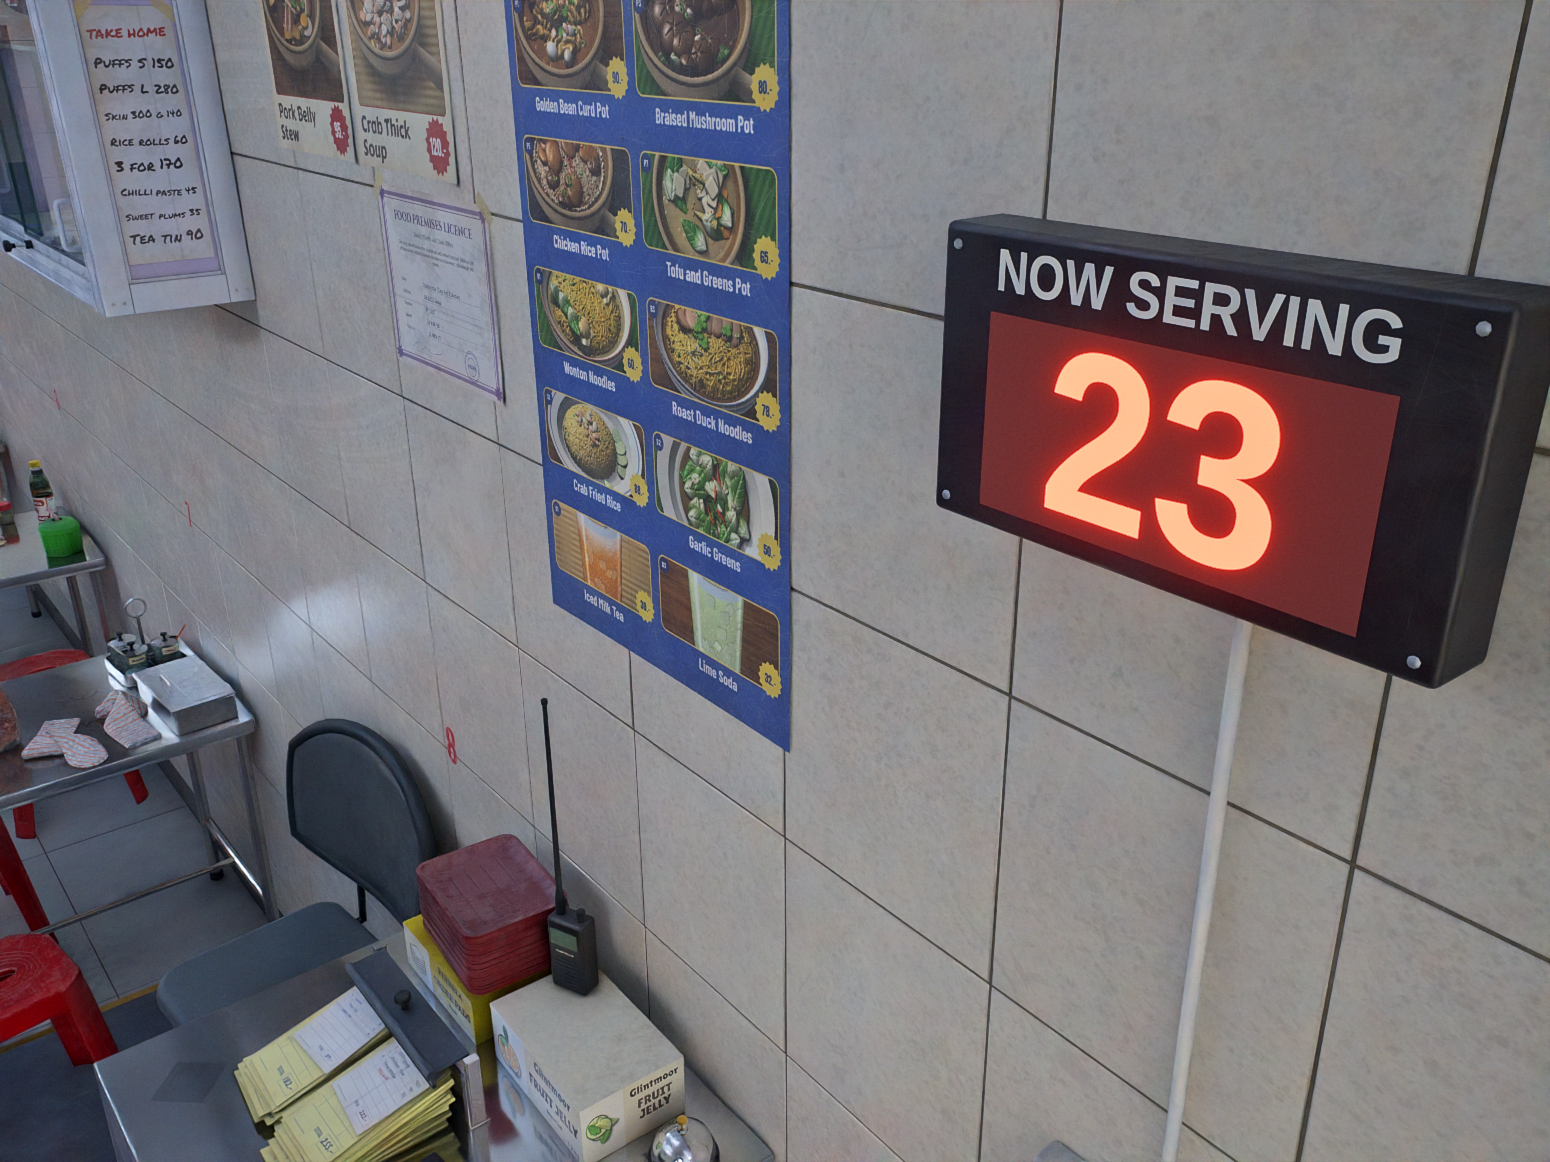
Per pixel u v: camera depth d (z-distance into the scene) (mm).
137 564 3889
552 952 1778
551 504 1696
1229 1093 1038
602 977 1816
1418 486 734
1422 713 831
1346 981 926
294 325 2301
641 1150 1658
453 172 1675
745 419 1315
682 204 1308
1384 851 876
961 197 1022
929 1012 1326
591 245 1463
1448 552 730
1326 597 794
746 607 1399
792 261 1200
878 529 1200
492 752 2079
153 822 4138
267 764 3262
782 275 1213
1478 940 841
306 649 2747
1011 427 958
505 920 1806
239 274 2392
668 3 1246
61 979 2799
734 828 1541
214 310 2648
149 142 2248
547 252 1542
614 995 1783
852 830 1352
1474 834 825
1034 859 1146
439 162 1701
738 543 1380
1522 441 722
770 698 1406
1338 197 791
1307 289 755
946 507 1034
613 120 1367
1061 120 931
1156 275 831
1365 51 759
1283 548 808
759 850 1509
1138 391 863
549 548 1732
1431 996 877
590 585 1669
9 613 5584
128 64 2196
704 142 1255
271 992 1932
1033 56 937
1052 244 889
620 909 1848
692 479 1420
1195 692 964
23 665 4140
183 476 3192
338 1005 1810
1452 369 704
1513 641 776
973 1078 1296
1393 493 746
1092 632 1028
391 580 2243
